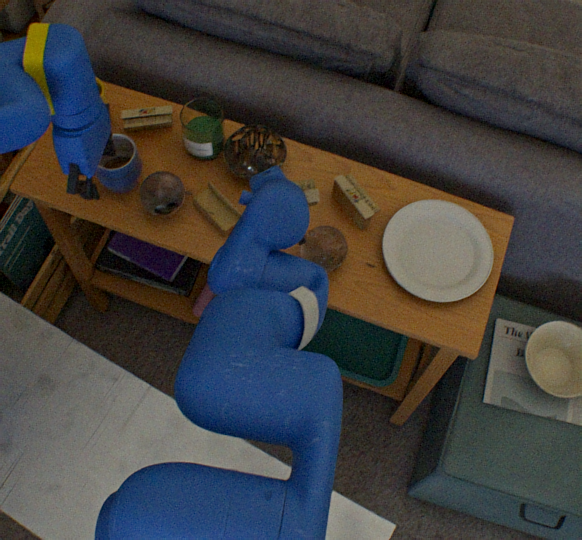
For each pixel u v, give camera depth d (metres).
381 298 1.229
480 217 1.300
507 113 1.263
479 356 1.450
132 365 1.832
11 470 1.131
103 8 1.536
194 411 0.594
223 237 1.270
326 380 0.593
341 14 1.303
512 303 1.503
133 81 1.430
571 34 1.782
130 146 1.279
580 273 1.435
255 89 1.338
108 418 1.174
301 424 0.582
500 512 1.527
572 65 1.273
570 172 1.270
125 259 1.699
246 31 1.328
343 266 1.252
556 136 1.273
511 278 1.553
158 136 1.357
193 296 1.699
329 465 0.567
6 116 0.773
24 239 1.700
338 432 0.589
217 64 1.353
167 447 1.157
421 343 1.834
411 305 1.225
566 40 1.773
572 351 1.416
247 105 1.361
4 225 1.616
